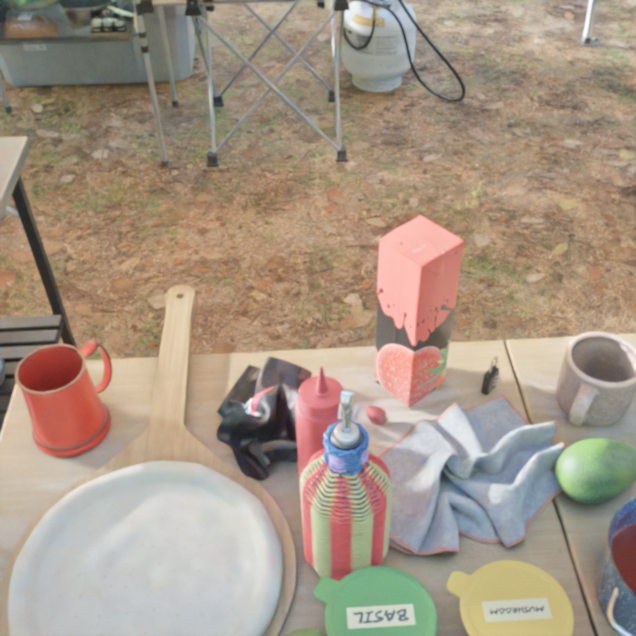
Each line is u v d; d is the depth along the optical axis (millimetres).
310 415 780
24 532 858
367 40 3176
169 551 834
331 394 782
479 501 859
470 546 851
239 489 873
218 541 841
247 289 2467
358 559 778
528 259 2562
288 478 917
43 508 890
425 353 940
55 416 898
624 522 811
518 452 932
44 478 920
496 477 912
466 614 735
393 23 3174
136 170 2966
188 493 884
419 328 897
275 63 3600
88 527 855
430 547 838
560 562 836
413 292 863
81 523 858
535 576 764
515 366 1043
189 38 3414
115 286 2480
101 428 952
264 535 831
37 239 1891
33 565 813
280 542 833
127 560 828
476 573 765
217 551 833
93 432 940
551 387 1015
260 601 779
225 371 1041
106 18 2691
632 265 2531
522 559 839
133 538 845
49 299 2023
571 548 849
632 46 3694
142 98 3372
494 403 993
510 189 2850
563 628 726
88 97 3384
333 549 768
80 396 902
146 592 801
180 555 831
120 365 1050
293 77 3501
